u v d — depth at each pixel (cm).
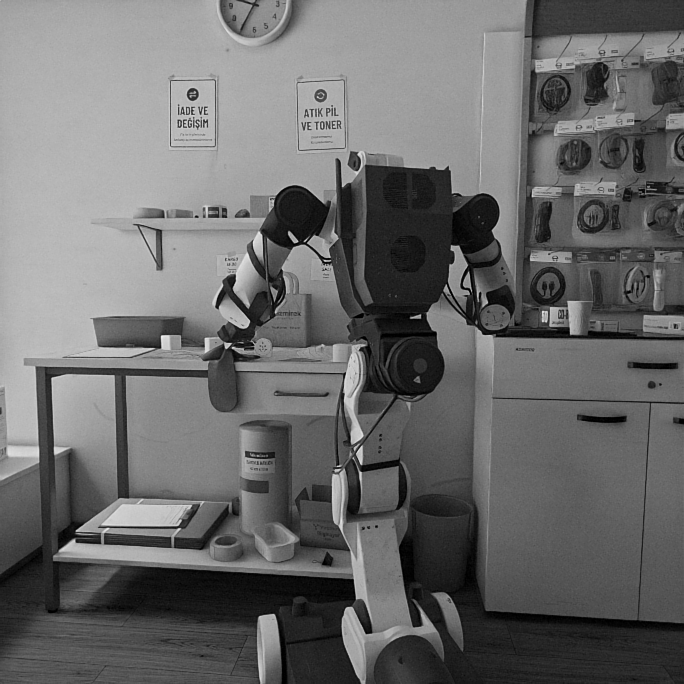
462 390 231.5
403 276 121.5
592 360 180.6
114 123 236.8
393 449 141.9
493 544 189.3
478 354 217.9
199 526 207.1
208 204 235.7
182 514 216.4
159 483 249.0
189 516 215.1
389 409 139.9
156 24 231.3
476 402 221.1
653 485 182.1
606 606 187.1
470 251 143.2
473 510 224.4
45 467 189.7
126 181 238.5
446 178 121.9
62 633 183.2
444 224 121.6
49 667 166.7
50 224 243.7
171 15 230.3
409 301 123.0
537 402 183.6
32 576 219.6
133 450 248.9
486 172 221.0
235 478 245.1
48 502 190.7
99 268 243.1
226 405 177.3
